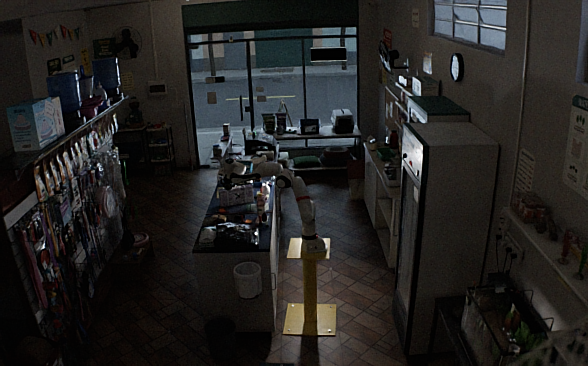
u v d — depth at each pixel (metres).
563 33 2.049
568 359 1.748
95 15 7.095
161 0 7.014
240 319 3.857
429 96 4.057
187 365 3.664
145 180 7.716
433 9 4.372
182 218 6.294
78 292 3.778
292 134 7.276
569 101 2.063
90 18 7.112
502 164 2.937
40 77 5.727
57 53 6.186
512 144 2.767
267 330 3.896
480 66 3.202
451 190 3.045
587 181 1.942
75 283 3.709
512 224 2.804
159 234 5.880
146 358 3.741
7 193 2.950
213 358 3.742
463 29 3.641
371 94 7.536
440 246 3.205
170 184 7.488
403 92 4.996
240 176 3.725
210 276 3.702
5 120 5.677
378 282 4.674
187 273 5.003
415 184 3.176
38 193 3.020
